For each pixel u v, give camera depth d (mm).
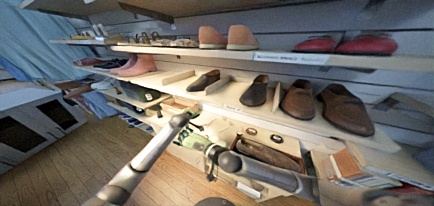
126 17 718
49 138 1358
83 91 1221
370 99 413
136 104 855
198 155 792
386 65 172
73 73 1103
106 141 1429
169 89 506
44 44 913
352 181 445
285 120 317
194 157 873
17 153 1130
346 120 269
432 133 400
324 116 319
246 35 260
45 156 1230
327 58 196
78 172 1084
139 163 336
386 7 288
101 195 285
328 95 374
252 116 739
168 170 1114
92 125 1700
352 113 283
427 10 266
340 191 226
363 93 412
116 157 1232
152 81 609
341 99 322
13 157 1109
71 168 1117
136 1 385
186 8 453
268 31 429
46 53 936
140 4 414
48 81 1556
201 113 912
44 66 948
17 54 831
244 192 891
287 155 556
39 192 936
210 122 809
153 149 355
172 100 970
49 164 1151
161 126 765
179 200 902
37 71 929
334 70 410
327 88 395
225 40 351
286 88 528
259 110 355
